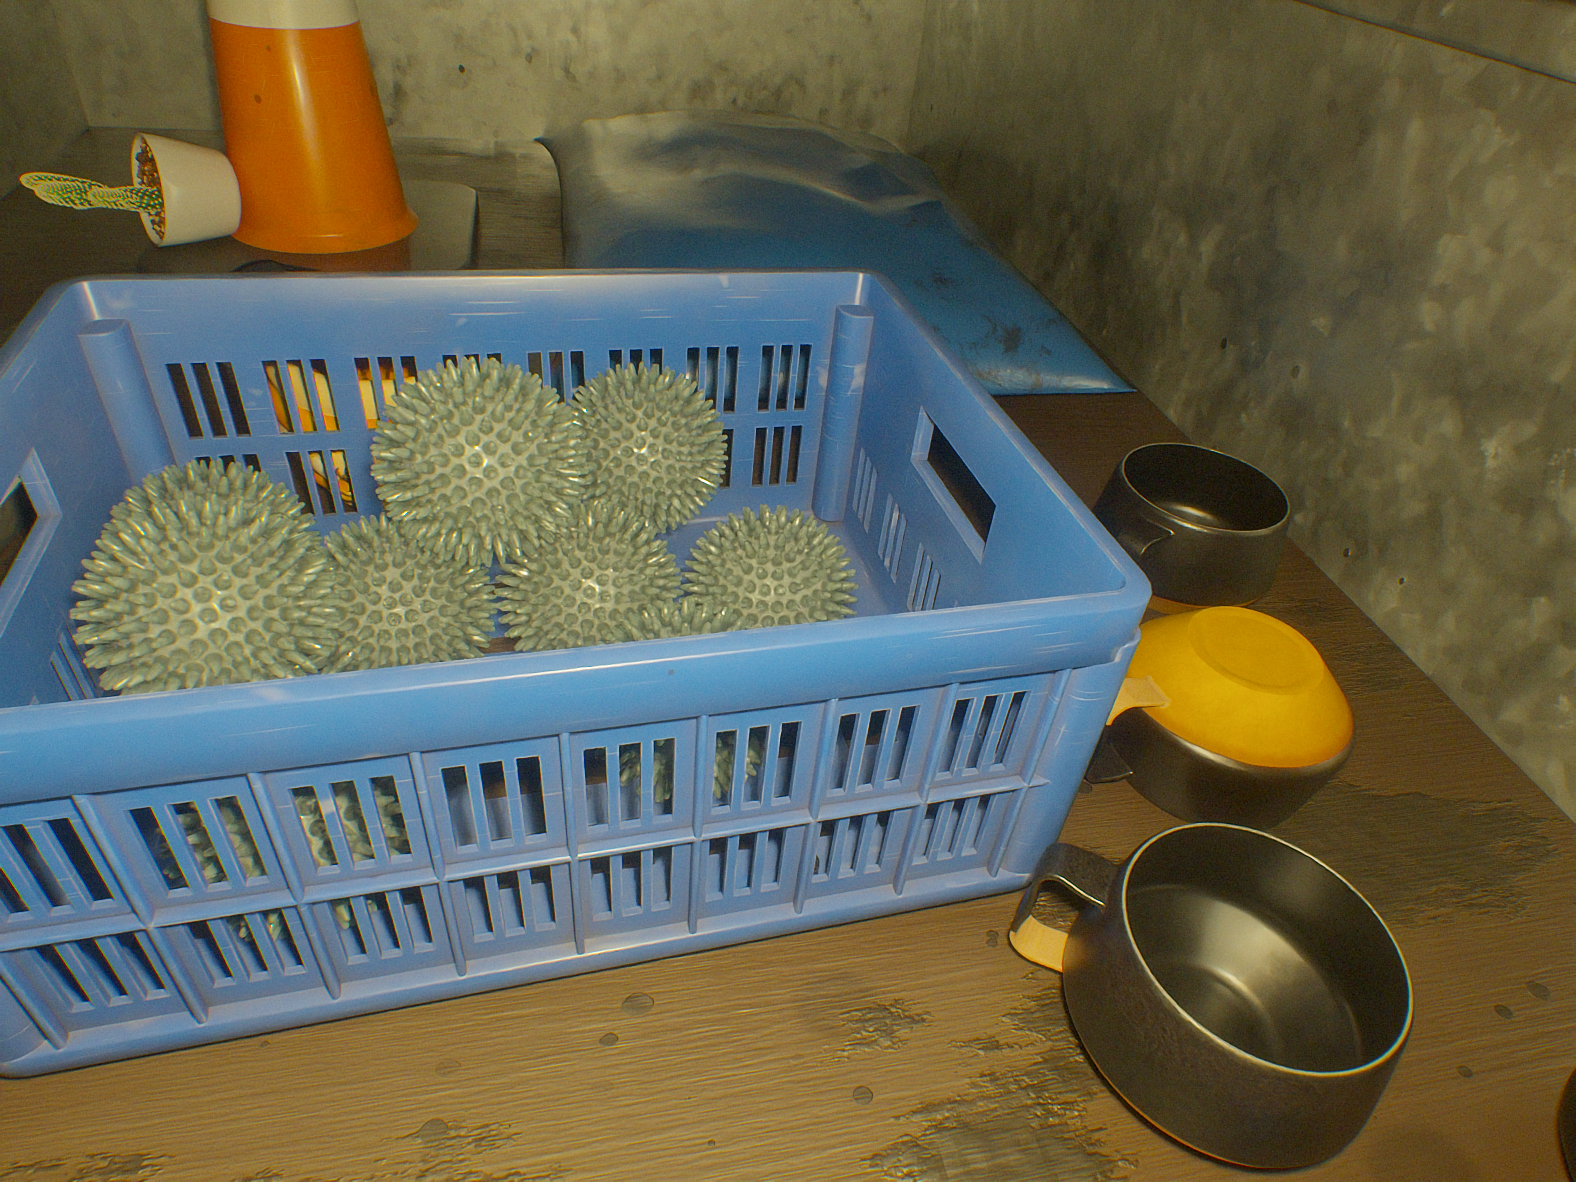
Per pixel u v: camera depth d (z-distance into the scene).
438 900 0.336
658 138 0.970
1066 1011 0.395
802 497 0.625
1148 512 0.562
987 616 0.314
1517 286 0.515
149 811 0.413
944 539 0.478
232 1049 0.352
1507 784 0.519
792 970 0.398
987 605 0.319
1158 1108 0.331
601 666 0.281
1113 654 0.339
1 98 0.965
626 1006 0.379
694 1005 0.382
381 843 0.311
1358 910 0.361
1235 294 0.729
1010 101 1.057
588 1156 0.336
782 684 0.304
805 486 0.620
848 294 0.546
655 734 0.313
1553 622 0.507
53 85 1.071
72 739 0.248
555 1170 0.332
